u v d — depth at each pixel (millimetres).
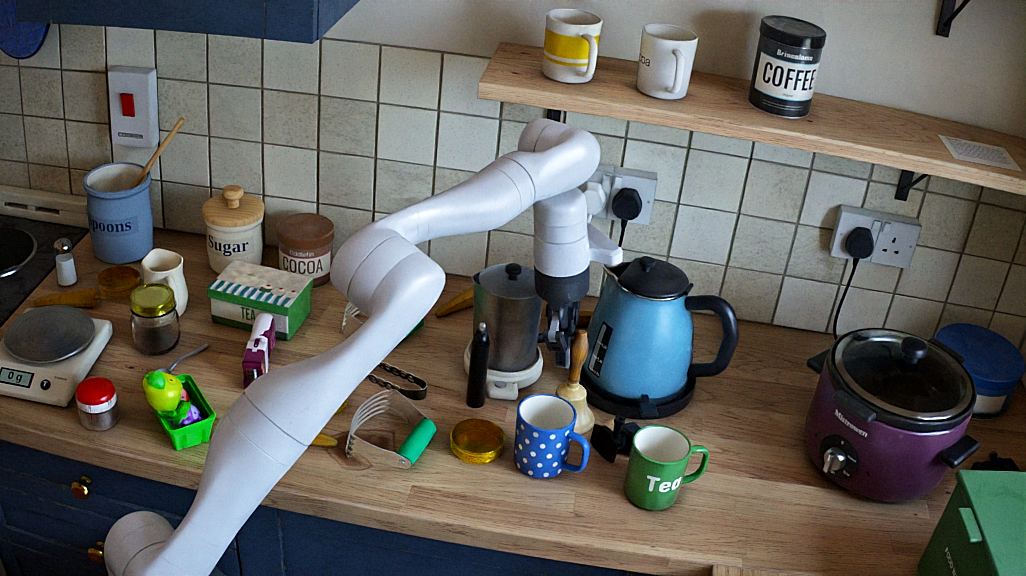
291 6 1333
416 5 1620
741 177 1687
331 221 1785
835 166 1650
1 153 1866
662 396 1561
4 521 1576
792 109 1462
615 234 1776
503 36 1629
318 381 1062
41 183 1888
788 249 1742
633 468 1372
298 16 1339
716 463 1488
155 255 1658
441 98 1690
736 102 1498
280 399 1056
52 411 1422
